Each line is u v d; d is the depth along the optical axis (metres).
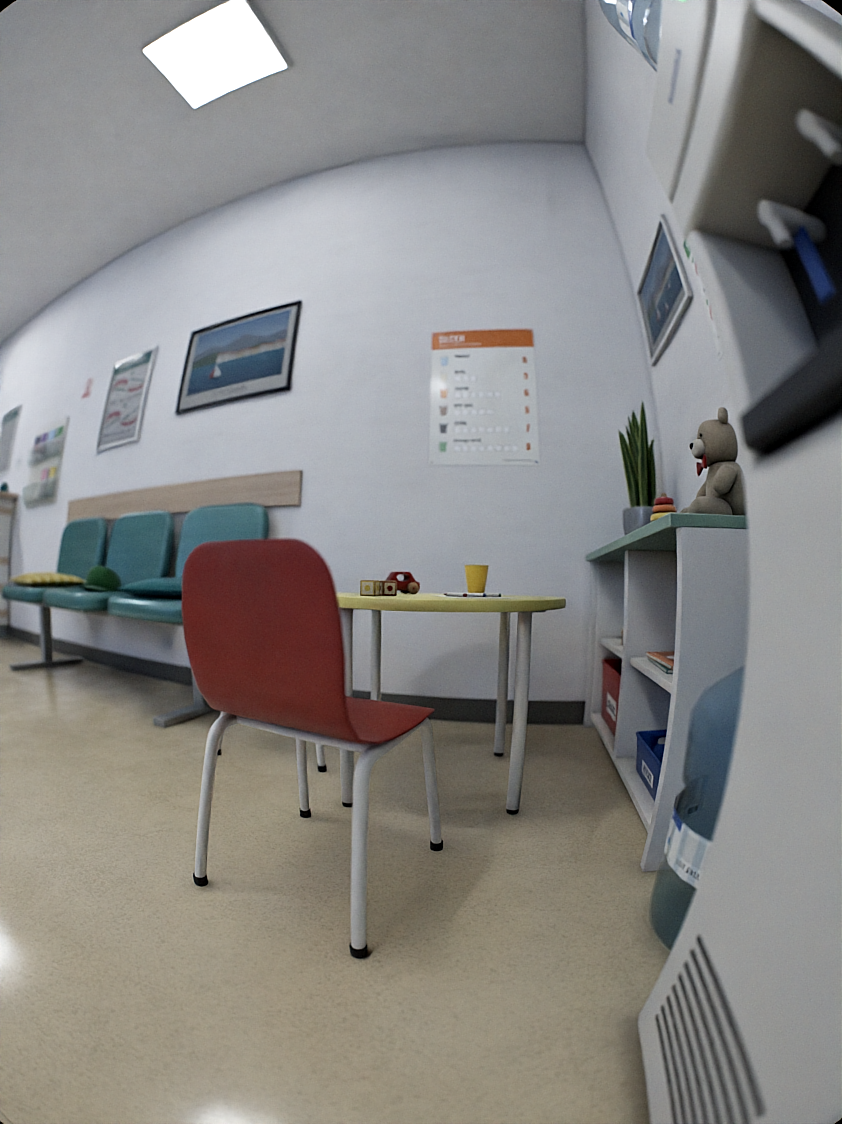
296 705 0.521
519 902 0.561
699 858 0.368
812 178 0.141
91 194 1.577
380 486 1.740
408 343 1.744
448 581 1.665
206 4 0.496
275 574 0.507
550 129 1.528
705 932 0.215
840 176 0.112
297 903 0.544
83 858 0.502
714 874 0.240
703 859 0.362
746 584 0.582
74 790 0.725
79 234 1.910
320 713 0.508
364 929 0.449
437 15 0.796
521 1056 0.247
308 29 0.835
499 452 1.641
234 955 0.396
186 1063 0.185
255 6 0.605
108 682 1.733
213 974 0.347
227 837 0.712
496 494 1.640
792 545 0.210
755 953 0.140
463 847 0.749
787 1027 0.067
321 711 0.506
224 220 2.077
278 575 0.505
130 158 1.415
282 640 0.510
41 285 2.286
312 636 0.491
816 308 0.225
